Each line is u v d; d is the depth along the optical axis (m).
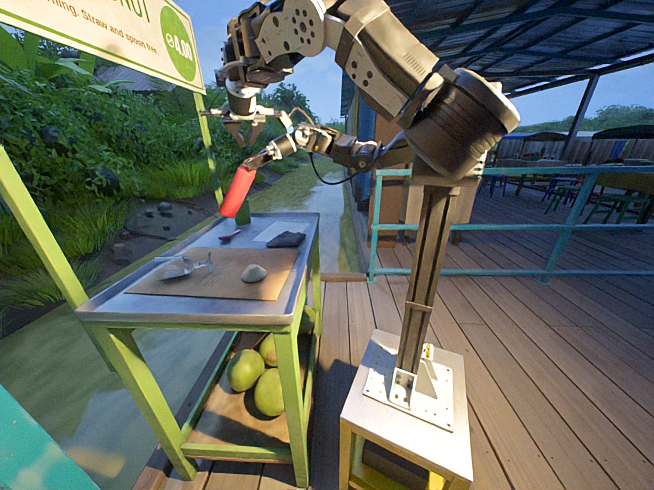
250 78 0.379
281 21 0.276
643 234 2.977
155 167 6.583
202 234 0.998
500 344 1.419
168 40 0.783
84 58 8.400
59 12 0.478
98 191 4.198
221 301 0.575
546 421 1.029
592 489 0.827
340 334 1.519
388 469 0.735
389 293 1.918
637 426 1.007
